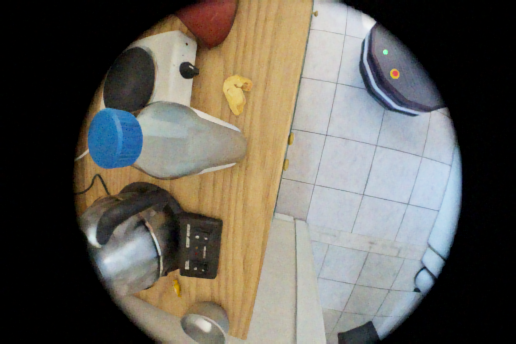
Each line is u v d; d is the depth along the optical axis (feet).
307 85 3.381
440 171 3.230
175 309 1.203
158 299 1.215
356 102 3.293
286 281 2.013
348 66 3.185
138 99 0.720
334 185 3.659
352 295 4.065
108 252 0.598
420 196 3.400
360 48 3.073
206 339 1.056
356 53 3.108
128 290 0.672
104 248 0.592
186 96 0.818
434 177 3.277
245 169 0.912
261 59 0.799
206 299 1.125
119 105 0.742
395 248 3.687
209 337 1.074
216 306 1.074
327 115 3.429
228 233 0.997
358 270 3.919
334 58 3.198
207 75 0.852
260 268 1.010
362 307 4.089
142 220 0.767
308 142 3.583
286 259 2.451
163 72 0.713
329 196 3.717
